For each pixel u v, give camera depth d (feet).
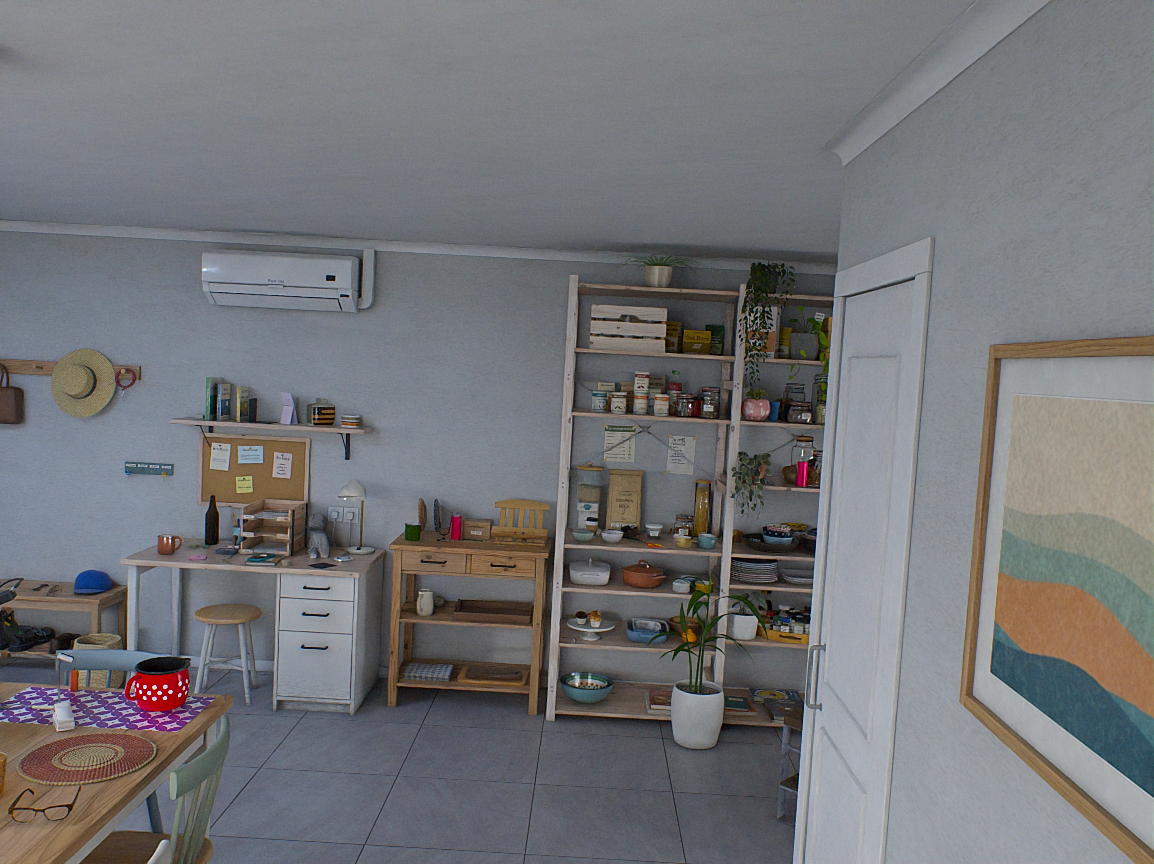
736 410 15.667
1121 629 3.667
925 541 5.929
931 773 5.621
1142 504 3.574
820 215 12.069
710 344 16.928
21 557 17.729
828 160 9.018
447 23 5.892
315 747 14.474
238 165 10.847
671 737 15.632
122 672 16.334
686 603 17.625
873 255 7.392
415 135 8.912
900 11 5.314
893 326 6.831
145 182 12.338
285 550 16.730
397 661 16.252
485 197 12.080
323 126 8.753
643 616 17.653
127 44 6.652
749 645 17.666
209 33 6.323
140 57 6.939
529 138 8.786
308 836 11.806
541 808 12.886
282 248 17.251
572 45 6.172
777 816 12.906
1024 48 4.899
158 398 17.479
